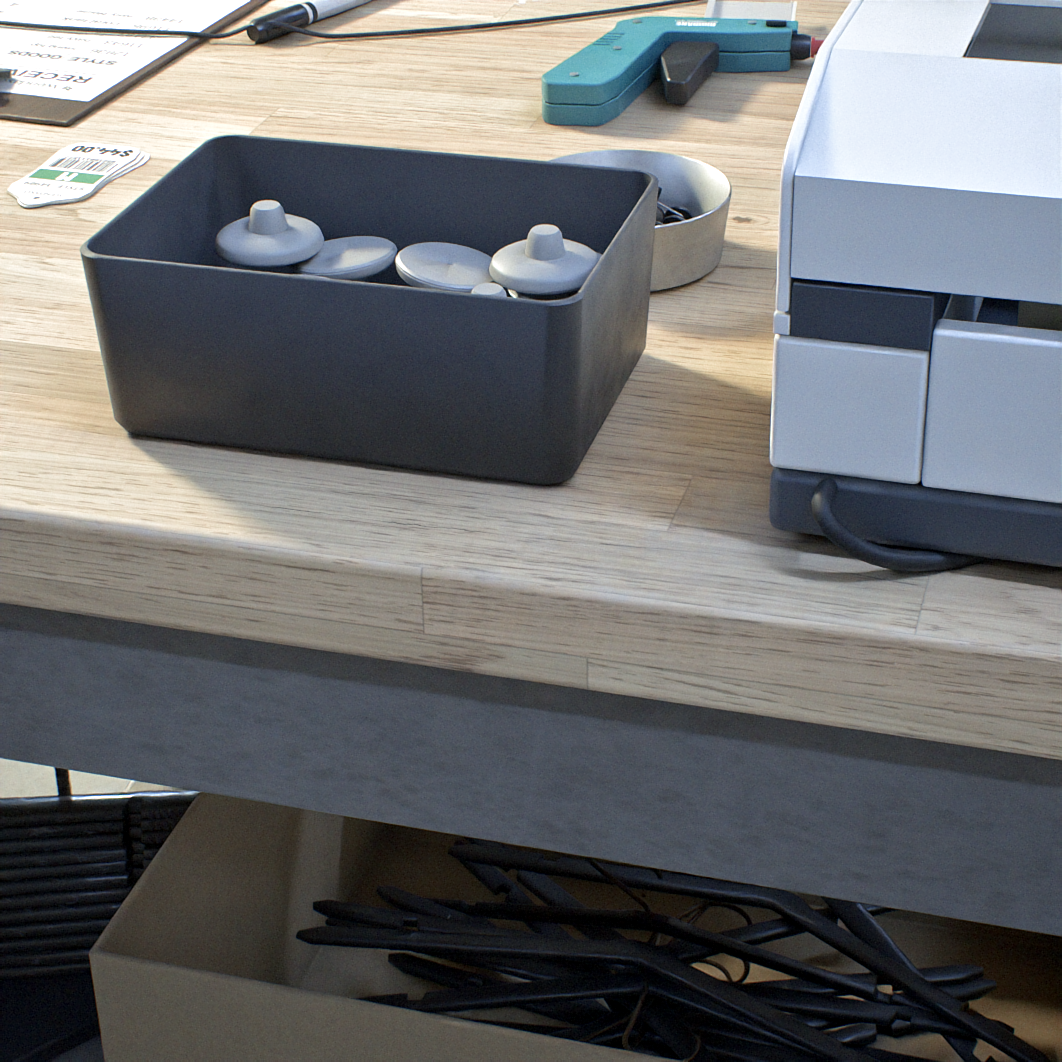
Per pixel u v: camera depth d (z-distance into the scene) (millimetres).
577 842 902
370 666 888
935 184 712
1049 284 715
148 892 1304
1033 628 746
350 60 1293
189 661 913
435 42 1320
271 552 805
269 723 917
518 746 886
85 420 893
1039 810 831
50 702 946
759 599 765
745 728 851
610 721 867
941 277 726
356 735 907
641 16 1359
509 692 874
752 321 966
